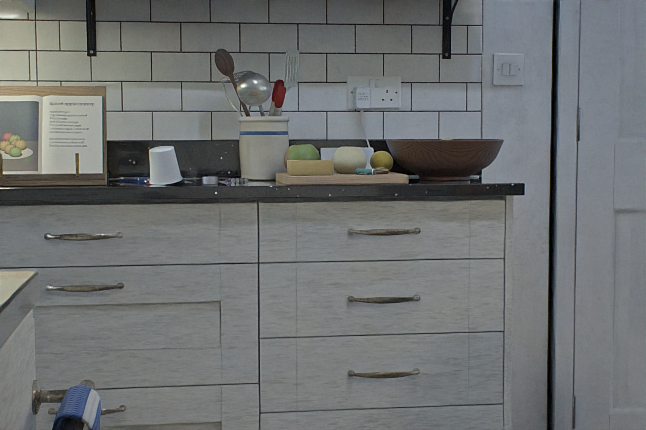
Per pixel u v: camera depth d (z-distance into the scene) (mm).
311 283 2556
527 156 2979
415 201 2574
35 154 2557
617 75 2952
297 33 2857
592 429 3025
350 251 2563
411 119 2916
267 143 2722
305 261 2551
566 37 2905
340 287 2566
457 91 2927
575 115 2930
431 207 2581
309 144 2683
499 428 2650
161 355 2521
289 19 2849
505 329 2631
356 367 2588
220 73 2836
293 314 2556
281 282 2546
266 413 2568
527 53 2955
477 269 2609
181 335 2531
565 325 2972
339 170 2647
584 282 2986
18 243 2456
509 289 2624
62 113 2599
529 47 2955
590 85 2942
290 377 2568
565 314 2969
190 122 2836
